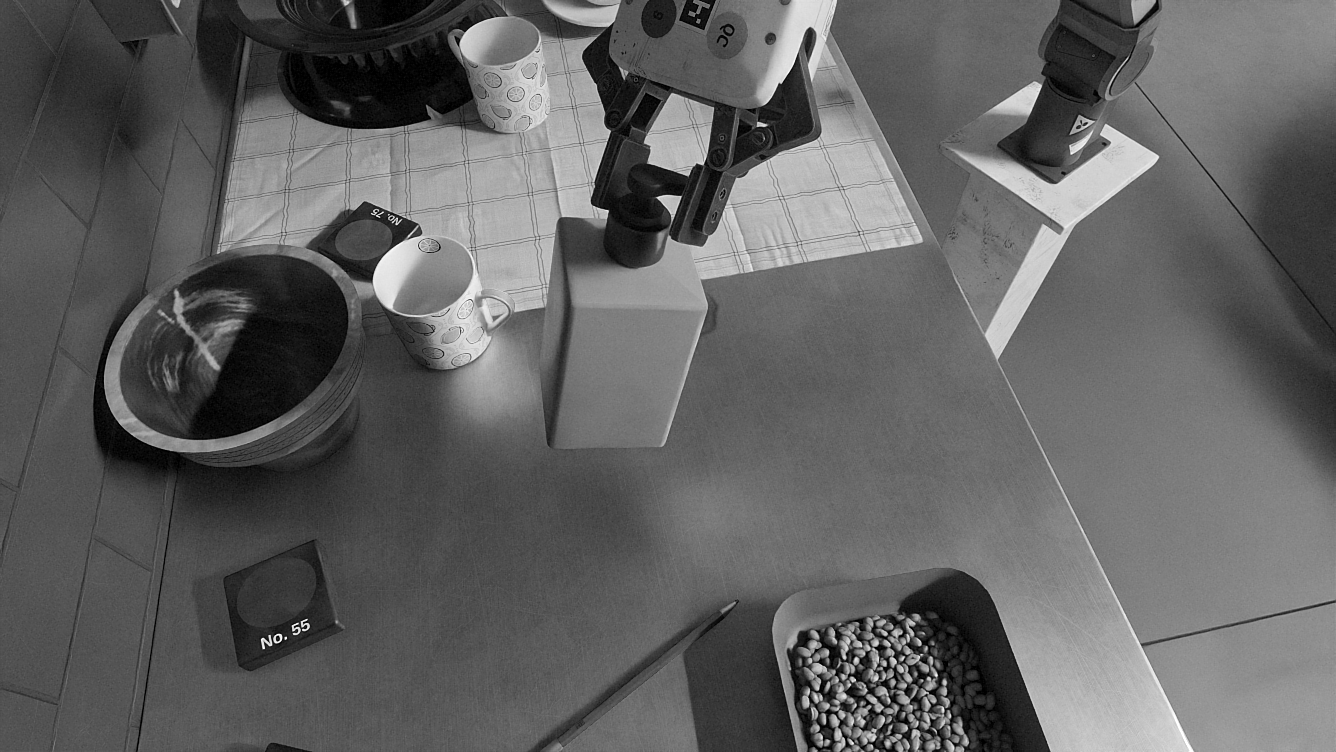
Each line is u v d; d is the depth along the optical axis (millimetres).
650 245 426
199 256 746
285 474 636
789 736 521
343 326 622
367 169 821
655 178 410
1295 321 1763
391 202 794
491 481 627
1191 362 1715
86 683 495
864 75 2264
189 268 606
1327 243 1880
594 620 566
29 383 493
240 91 899
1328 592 1441
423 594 580
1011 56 2289
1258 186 1986
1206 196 1973
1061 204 815
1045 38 761
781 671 513
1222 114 2131
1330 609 1425
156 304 591
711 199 403
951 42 2333
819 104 852
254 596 565
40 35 563
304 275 619
